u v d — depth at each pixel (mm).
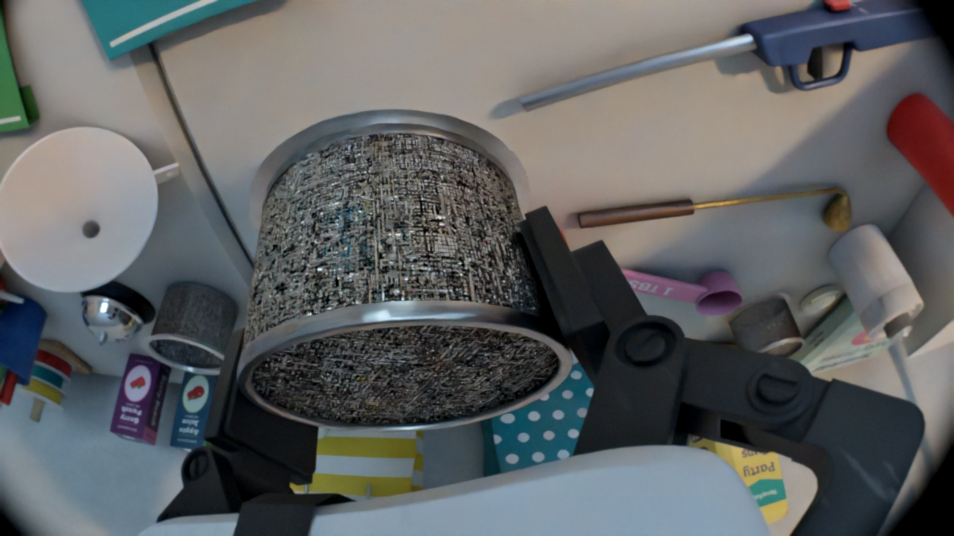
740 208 300
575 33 198
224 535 51
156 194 234
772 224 315
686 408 62
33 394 419
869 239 305
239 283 357
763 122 236
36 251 205
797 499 429
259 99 222
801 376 53
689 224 313
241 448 92
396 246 83
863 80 199
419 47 204
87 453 483
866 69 192
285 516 50
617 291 84
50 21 156
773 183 279
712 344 66
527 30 197
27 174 199
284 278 85
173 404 557
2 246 178
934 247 263
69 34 166
